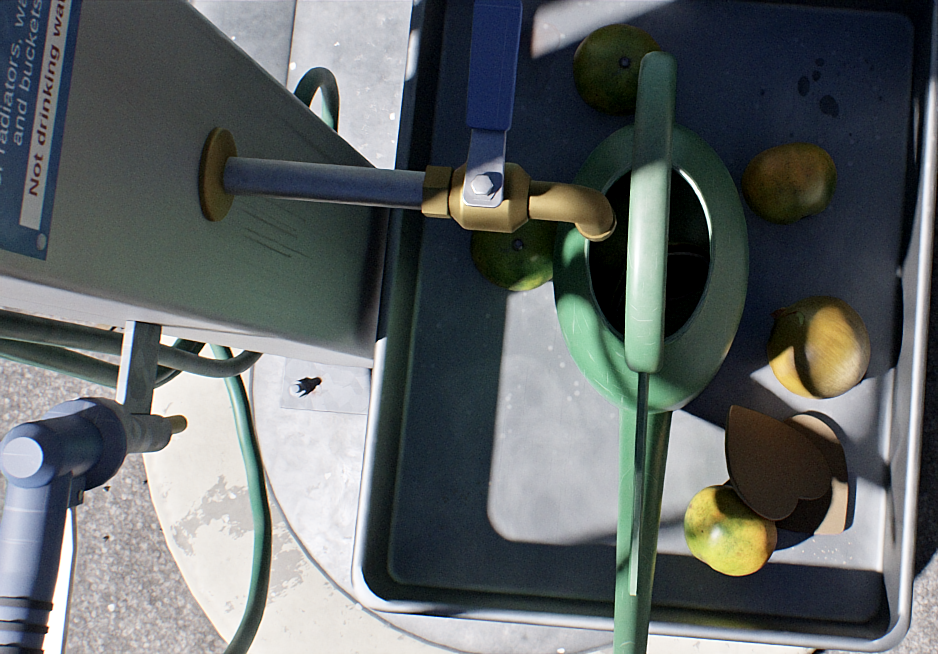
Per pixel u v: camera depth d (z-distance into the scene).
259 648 1.498
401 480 1.223
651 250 0.956
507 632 1.498
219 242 0.794
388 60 1.580
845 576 1.212
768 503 1.149
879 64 1.271
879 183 1.256
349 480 1.520
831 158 1.205
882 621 1.169
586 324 1.053
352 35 1.584
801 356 1.154
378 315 1.156
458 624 1.500
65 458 0.716
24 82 0.548
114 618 1.647
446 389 1.233
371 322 1.203
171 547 1.519
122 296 0.666
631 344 0.986
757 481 1.159
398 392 1.205
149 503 1.665
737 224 1.081
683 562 1.214
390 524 1.214
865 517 1.218
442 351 1.238
